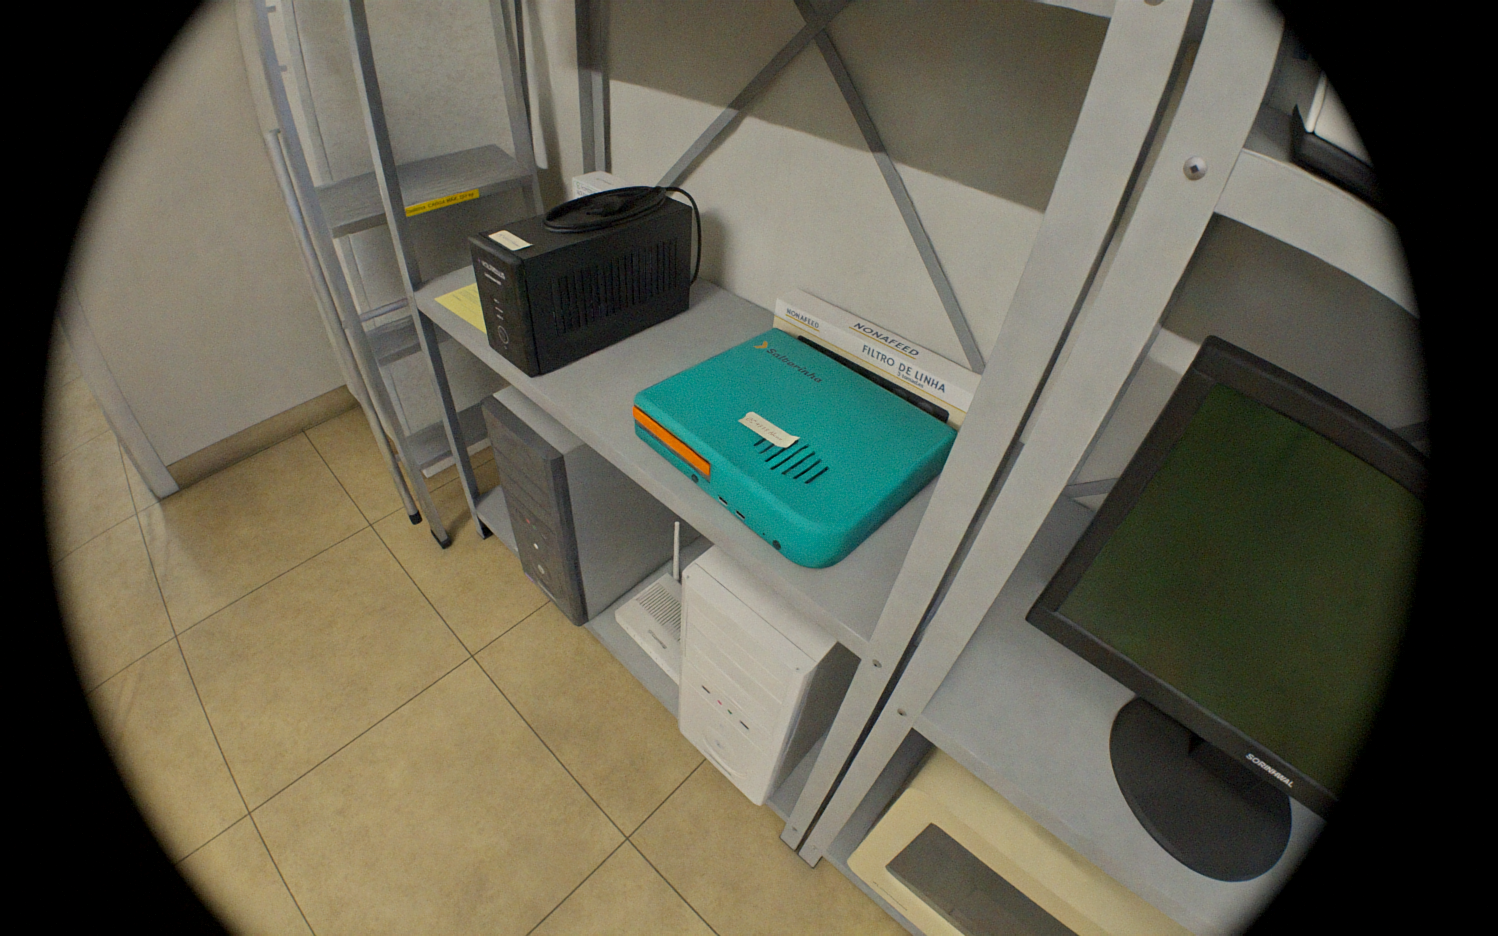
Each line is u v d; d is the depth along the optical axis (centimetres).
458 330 86.9
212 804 85.3
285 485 139.0
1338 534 30.8
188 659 103.4
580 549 94.9
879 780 92.0
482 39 103.8
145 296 111.2
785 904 86.2
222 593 115.2
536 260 69.4
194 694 98.6
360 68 71.1
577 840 90.6
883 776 92.5
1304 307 51.3
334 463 146.0
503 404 87.9
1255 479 33.3
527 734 102.4
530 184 114.0
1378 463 27.6
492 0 96.3
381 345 105.1
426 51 97.7
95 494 129.3
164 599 111.9
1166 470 37.0
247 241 123.3
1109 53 22.8
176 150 102.9
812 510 56.7
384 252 110.9
